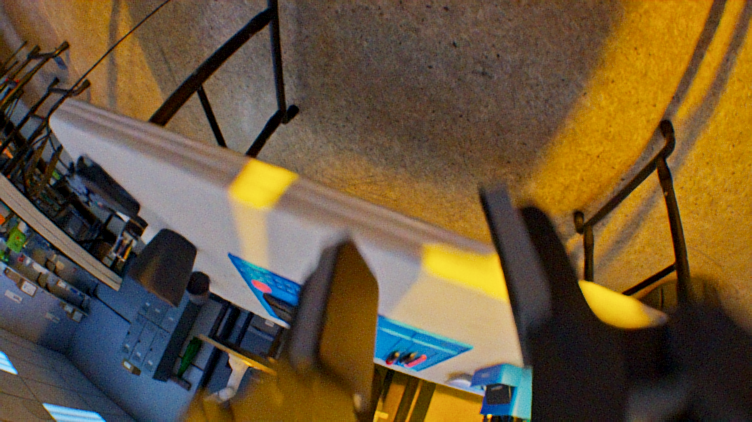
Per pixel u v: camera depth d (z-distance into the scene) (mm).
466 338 388
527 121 802
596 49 564
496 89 764
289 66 924
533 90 722
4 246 3175
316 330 62
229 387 2715
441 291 294
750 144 480
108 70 1189
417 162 1089
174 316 4773
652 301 1073
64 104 324
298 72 934
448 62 753
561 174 894
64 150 2482
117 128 310
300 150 1248
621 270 1127
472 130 900
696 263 898
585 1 494
